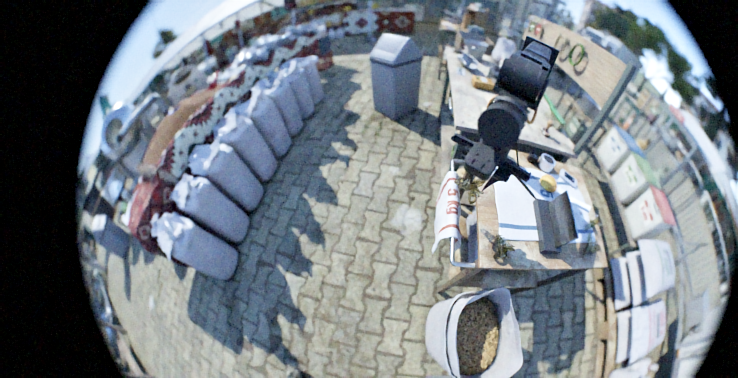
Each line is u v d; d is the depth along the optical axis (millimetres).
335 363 906
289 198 1453
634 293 741
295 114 1671
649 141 1668
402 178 1584
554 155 807
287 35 1517
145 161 626
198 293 958
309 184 1527
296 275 1165
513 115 216
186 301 891
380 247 1299
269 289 1092
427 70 2718
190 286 966
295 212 1395
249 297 1041
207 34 4095
